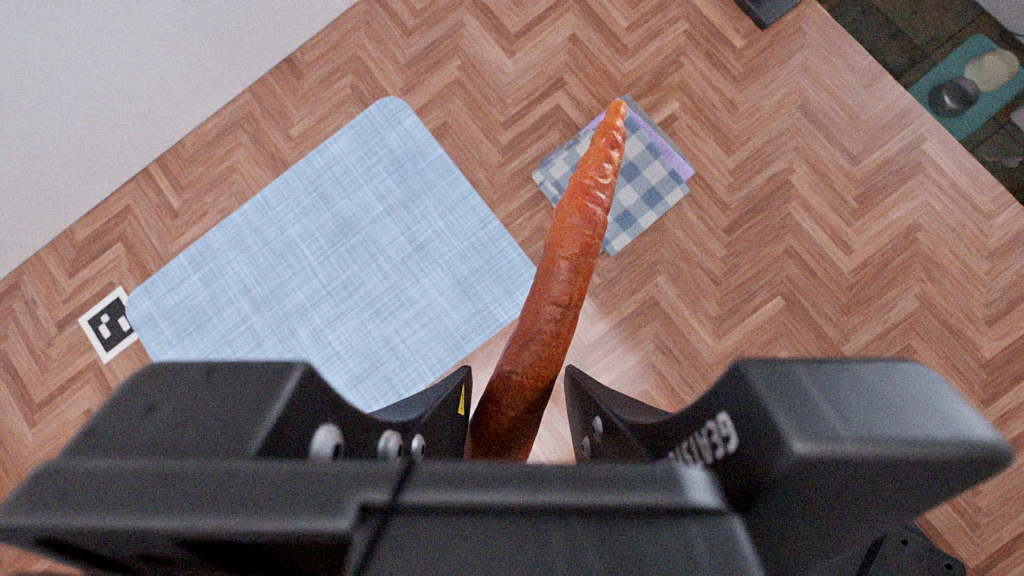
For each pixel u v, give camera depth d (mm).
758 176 438
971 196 418
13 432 486
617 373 432
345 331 460
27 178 431
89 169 464
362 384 453
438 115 477
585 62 468
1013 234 411
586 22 472
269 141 493
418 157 473
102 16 361
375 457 61
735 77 451
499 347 445
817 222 429
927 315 411
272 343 467
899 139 429
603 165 138
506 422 136
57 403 485
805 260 426
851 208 427
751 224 434
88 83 395
